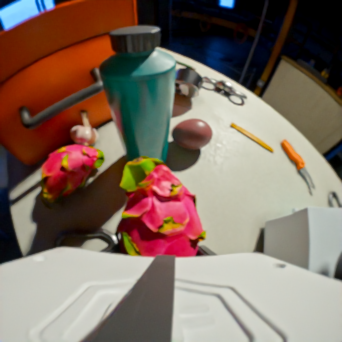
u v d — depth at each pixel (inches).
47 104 7.87
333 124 27.47
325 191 8.07
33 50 4.90
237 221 8.03
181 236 3.44
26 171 10.32
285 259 4.47
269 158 10.32
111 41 3.59
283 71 36.86
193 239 3.56
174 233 3.35
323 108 29.13
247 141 11.28
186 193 4.09
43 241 7.47
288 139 11.42
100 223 8.33
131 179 4.13
